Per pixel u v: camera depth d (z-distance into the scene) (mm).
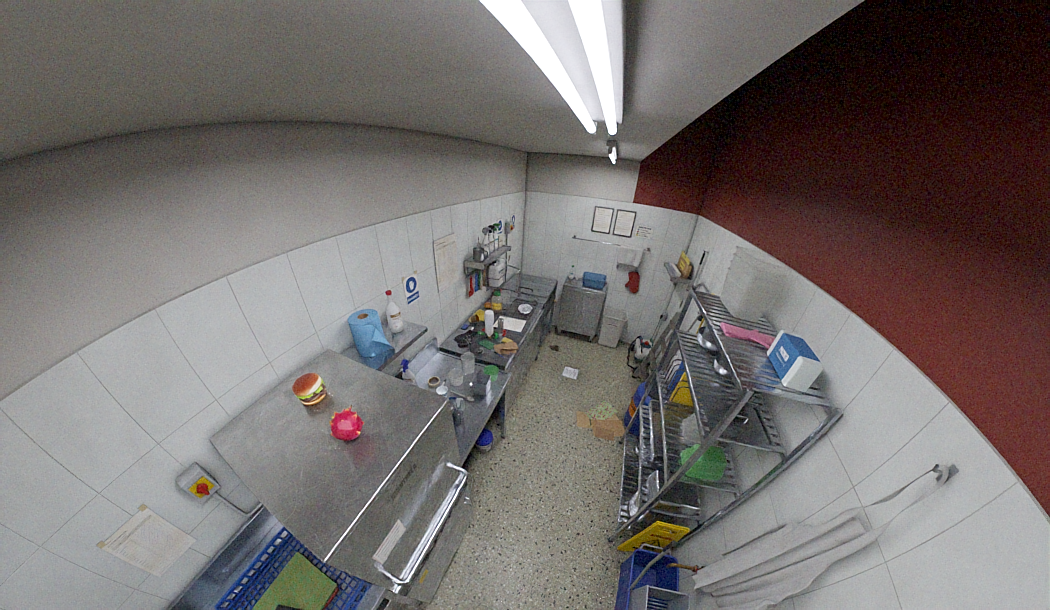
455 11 253
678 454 1253
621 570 1409
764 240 1360
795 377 726
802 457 752
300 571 774
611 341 3690
